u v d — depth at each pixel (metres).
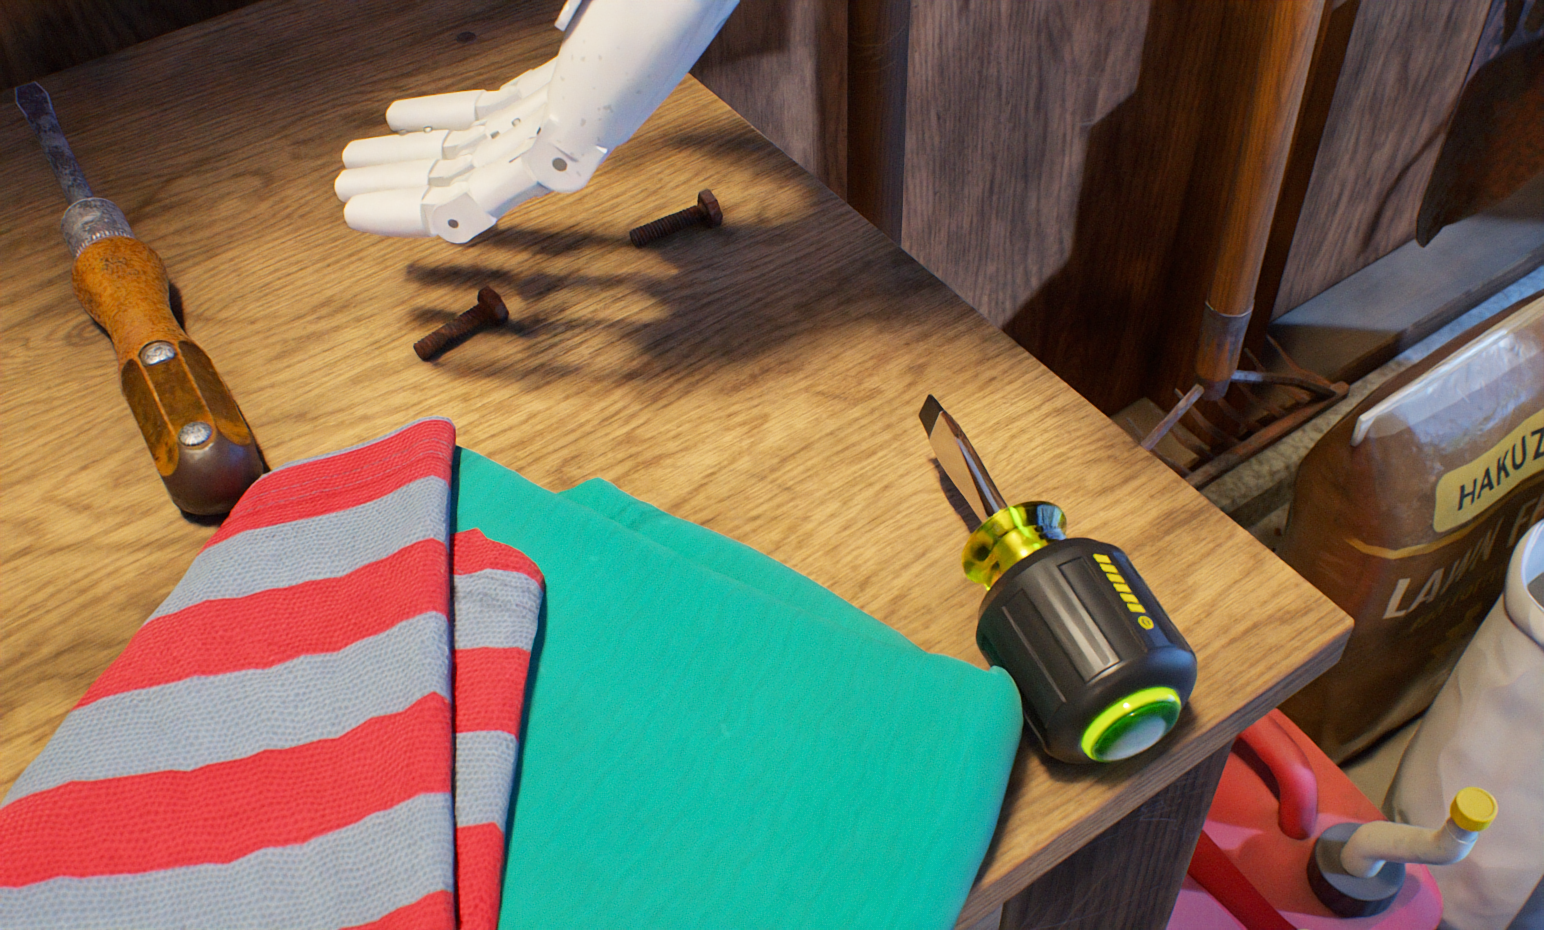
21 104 0.541
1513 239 1.615
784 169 0.535
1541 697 1.006
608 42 0.363
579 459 0.447
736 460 0.445
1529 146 1.262
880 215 0.775
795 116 0.970
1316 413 1.226
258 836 0.346
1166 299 1.380
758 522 0.430
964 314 0.485
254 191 0.532
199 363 0.445
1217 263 1.015
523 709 0.371
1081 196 1.211
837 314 0.486
